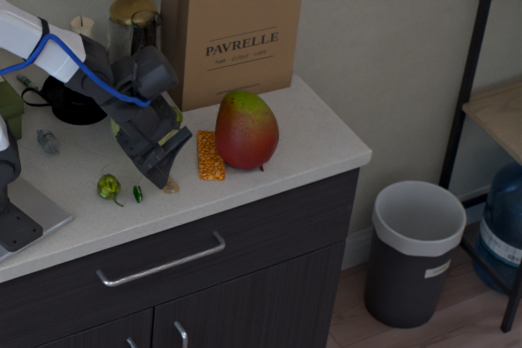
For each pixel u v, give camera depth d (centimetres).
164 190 230.0
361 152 238.3
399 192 319.8
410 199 322.0
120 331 240.2
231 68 243.7
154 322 243.0
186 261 230.0
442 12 298.9
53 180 231.8
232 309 250.7
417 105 315.1
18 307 224.6
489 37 311.7
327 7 282.0
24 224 220.4
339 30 287.9
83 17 236.1
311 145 239.5
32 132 241.3
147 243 228.9
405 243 305.4
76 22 235.7
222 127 229.0
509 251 324.0
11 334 228.0
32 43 200.6
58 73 203.9
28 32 199.2
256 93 250.0
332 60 292.7
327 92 298.4
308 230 246.2
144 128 214.5
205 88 244.4
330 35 287.6
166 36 244.9
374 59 298.5
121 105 209.8
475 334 323.6
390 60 301.1
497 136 305.5
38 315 228.0
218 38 238.1
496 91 318.0
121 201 228.0
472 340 322.2
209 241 235.7
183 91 242.9
